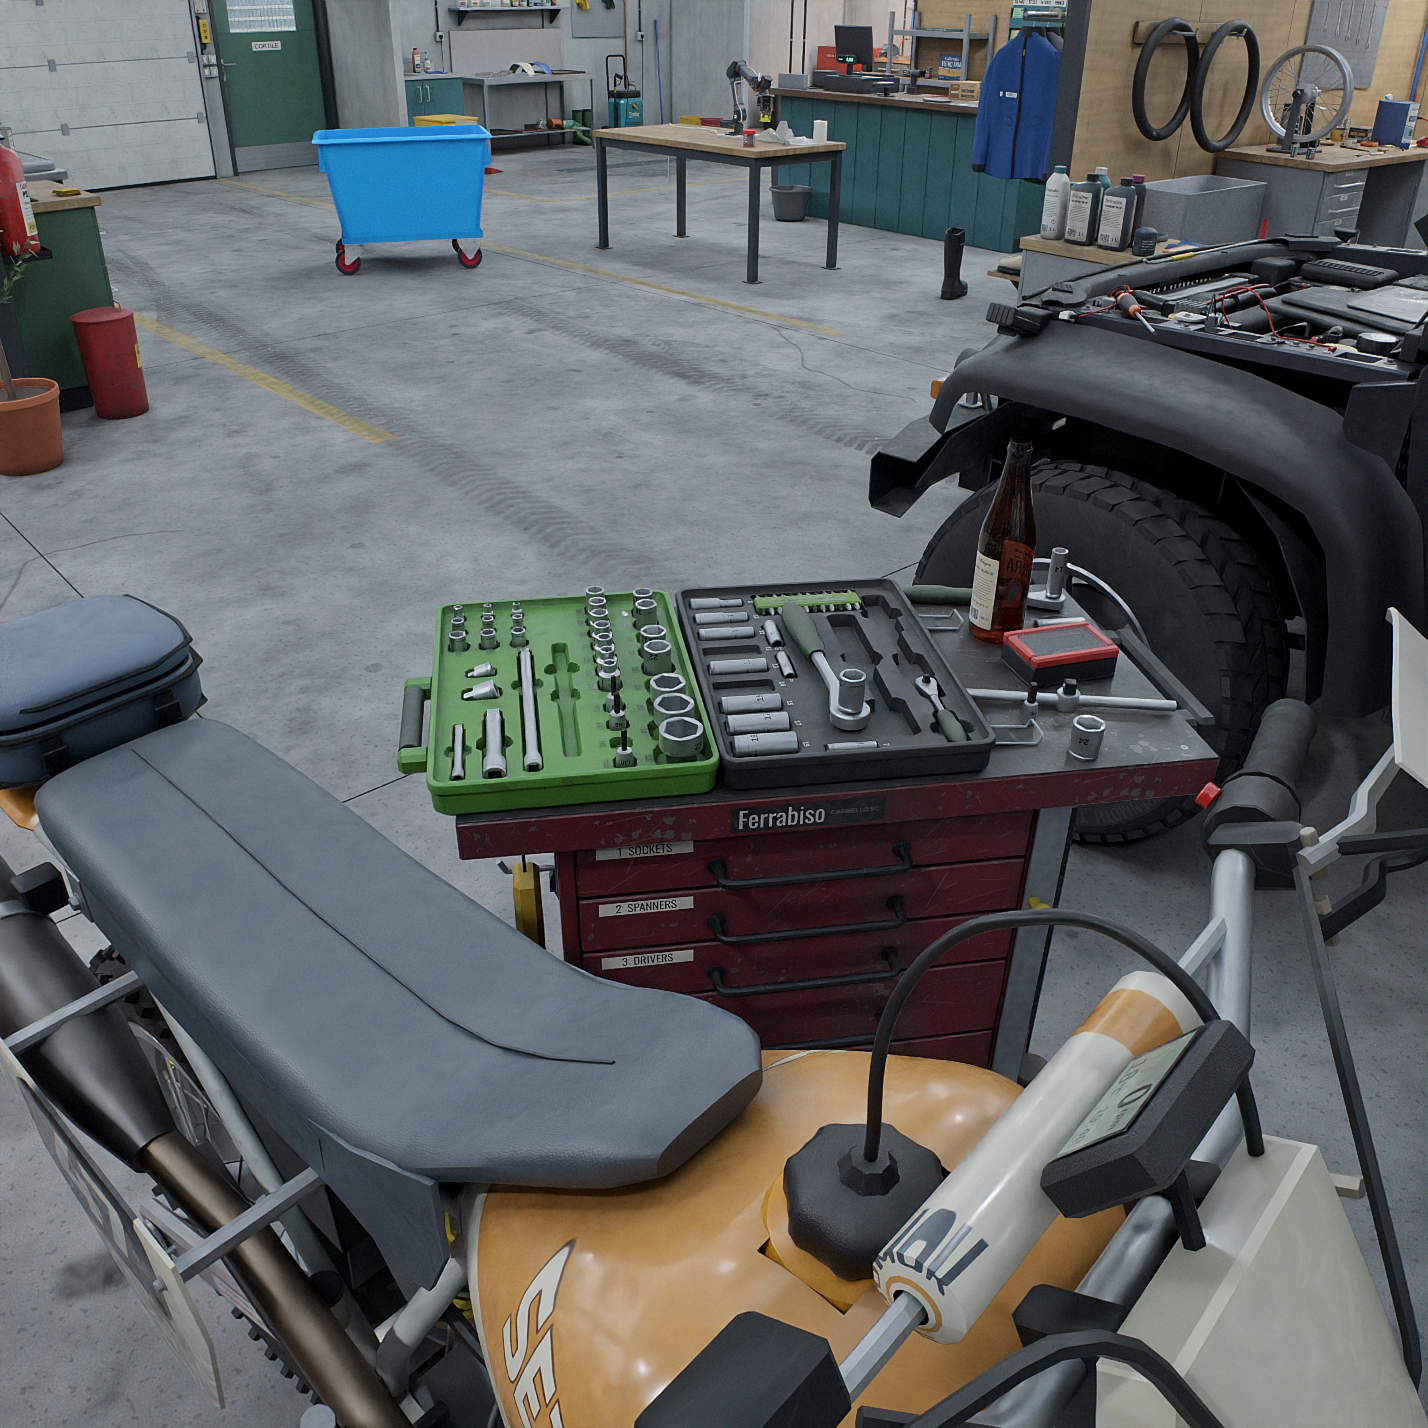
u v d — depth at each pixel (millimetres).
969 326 6708
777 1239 613
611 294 7288
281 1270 916
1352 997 2264
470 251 7860
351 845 1059
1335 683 2051
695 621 1492
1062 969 2331
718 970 1350
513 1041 845
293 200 10532
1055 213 4239
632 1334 590
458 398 5452
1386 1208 503
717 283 7582
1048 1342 380
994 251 8664
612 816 1201
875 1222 583
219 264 8096
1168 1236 510
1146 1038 532
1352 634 2000
